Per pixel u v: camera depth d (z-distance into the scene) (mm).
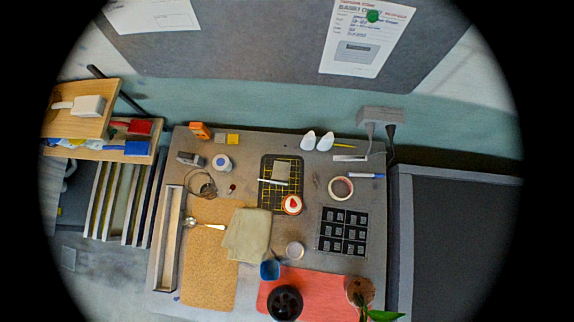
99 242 1626
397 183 821
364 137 927
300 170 839
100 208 1160
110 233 1191
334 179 809
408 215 782
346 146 862
